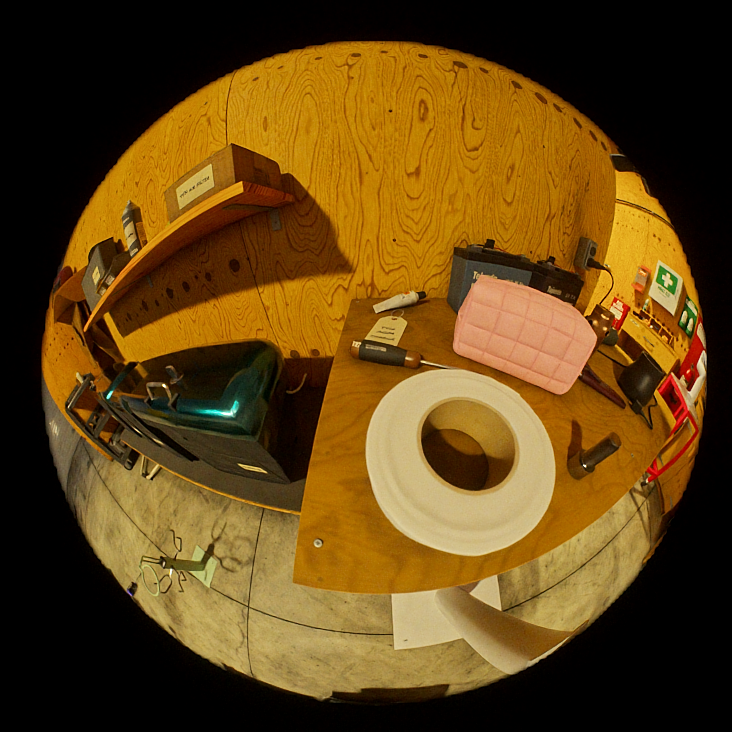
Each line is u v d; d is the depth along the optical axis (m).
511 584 0.389
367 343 0.257
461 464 0.153
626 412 0.142
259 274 0.418
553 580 0.302
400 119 0.166
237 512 0.730
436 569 0.088
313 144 0.206
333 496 0.139
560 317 0.152
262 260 0.392
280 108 0.116
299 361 0.639
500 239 0.343
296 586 0.483
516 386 0.219
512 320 0.186
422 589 0.077
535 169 0.185
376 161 0.245
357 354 0.260
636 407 0.130
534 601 0.259
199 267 0.371
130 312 0.406
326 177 0.268
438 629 0.297
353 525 0.120
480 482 0.137
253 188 0.163
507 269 0.296
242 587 0.412
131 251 0.166
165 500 0.645
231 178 0.137
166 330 0.507
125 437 0.449
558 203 0.227
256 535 0.653
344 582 0.084
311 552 0.101
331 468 0.158
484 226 0.328
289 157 0.221
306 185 0.276
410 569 0.091
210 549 0.521
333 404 0.217
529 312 0.172
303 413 0.626
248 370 0.252
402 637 0.286
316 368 0.662
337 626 0.340
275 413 0.294
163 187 0.155
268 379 0.279
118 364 0.343
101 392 0.224
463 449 0.164
